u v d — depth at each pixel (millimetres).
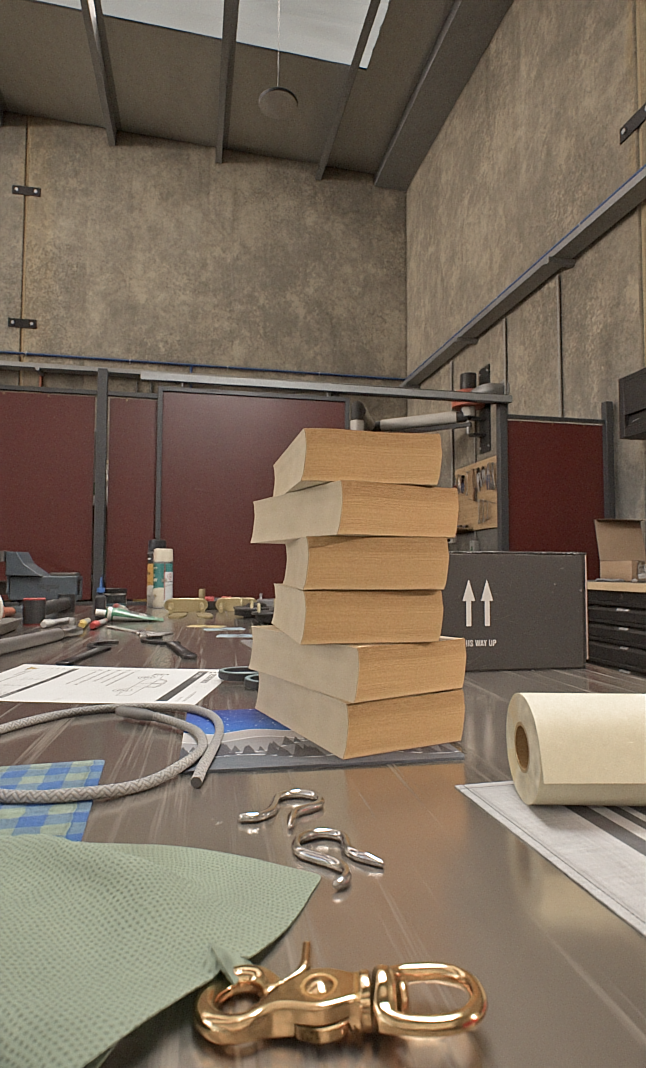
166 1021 185
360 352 7544
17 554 1865
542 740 332
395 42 5790
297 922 237
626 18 3783
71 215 6945
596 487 3769
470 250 5911
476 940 226
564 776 325
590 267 4096
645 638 2738
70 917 221
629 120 3730
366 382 7540
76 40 5903
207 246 7235
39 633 1062
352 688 437
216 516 3250
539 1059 172
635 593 2804
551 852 295
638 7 3681
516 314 5039
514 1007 192
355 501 441
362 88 6353
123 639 1165
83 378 6879
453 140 6345
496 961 214
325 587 445
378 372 7577
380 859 282
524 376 4902
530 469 3687
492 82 5513
